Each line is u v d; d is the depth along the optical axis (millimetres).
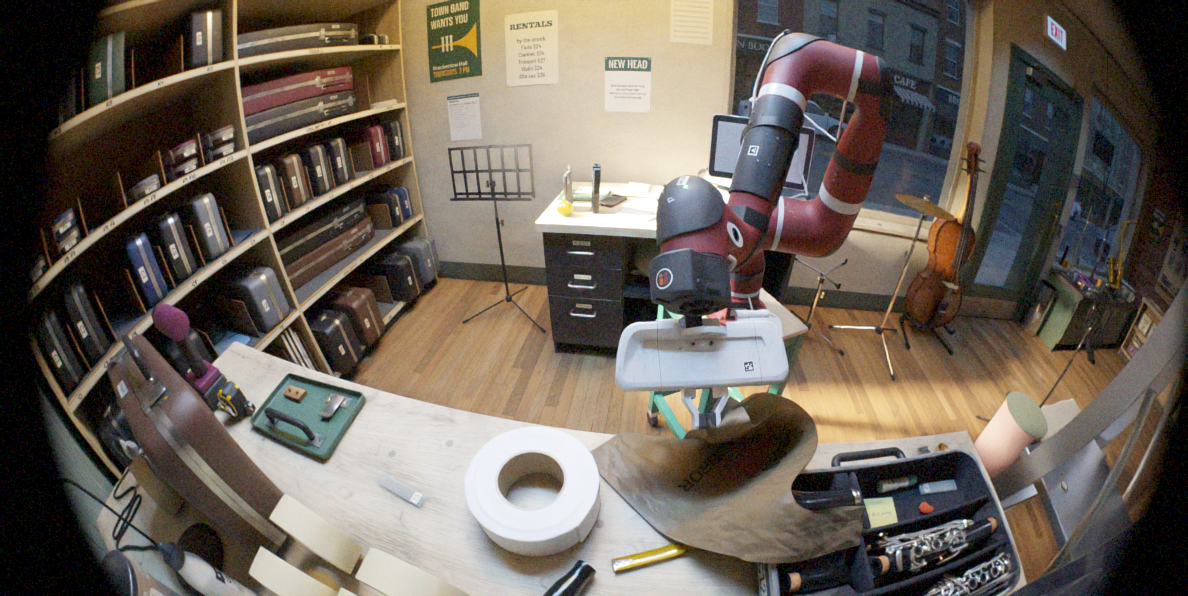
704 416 387
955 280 1713
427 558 324
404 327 2069
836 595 243
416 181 2142
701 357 401
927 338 1939
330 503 356
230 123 845
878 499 364
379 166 1827
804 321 1956
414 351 1889
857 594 234
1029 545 608
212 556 206
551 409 1597
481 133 1997
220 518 188
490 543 354
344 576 276
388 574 219
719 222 439
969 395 1463
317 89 1247
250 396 483
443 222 2348
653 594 308
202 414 199
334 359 1499
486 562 332
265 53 887
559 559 344
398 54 1700
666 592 309
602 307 1705
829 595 246
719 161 870
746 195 550
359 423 483
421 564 316
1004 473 346
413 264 2102
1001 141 1397
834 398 1595
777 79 533
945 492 341
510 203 2217
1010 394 1028
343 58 1511
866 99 499
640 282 1738
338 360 1496
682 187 451
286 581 181
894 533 301
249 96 914
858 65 472
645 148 1939
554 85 1812
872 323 2109
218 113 821
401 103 1833
